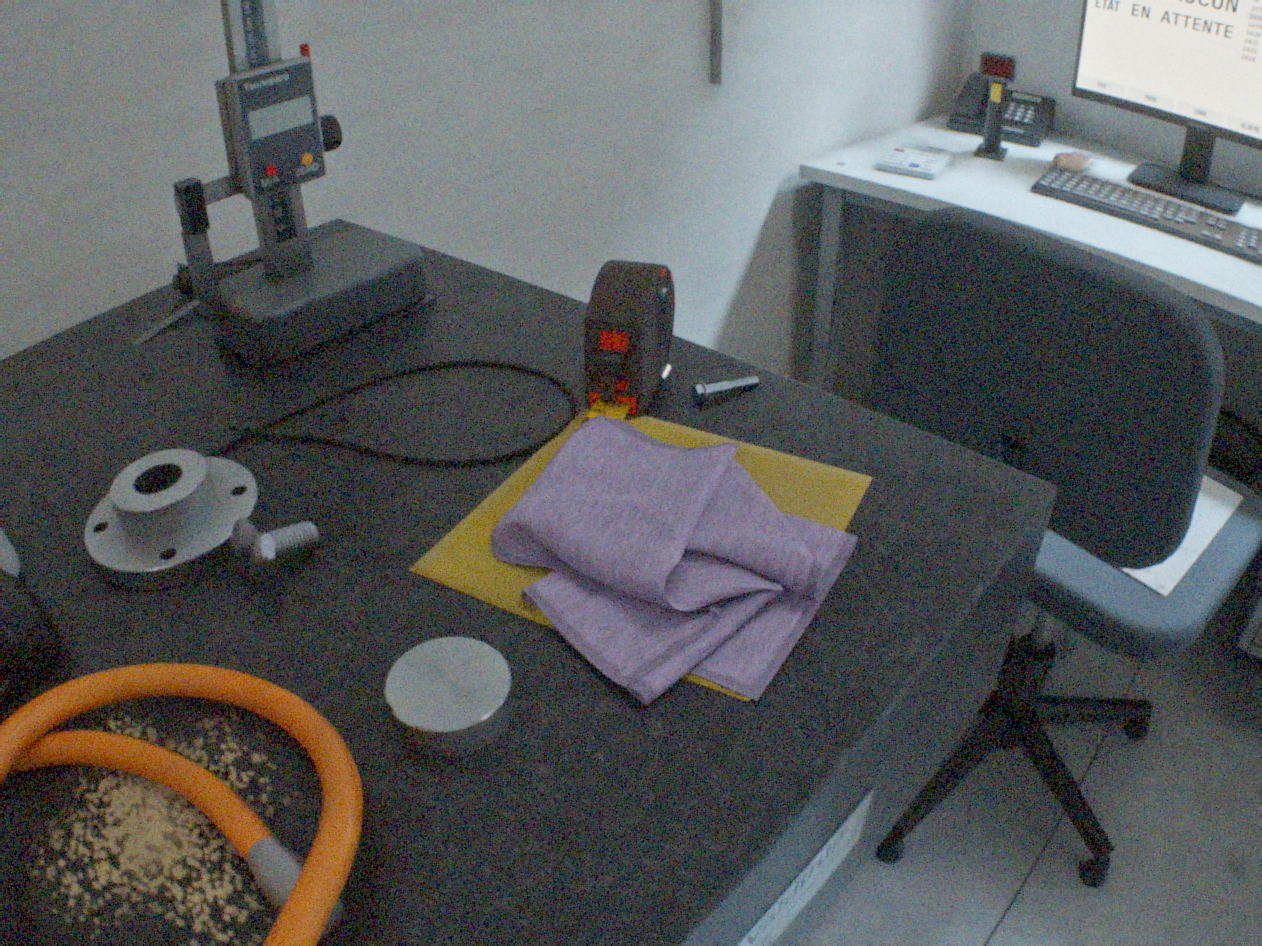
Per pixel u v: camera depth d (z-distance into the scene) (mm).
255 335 518
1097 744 1345
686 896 258
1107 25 1354
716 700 323
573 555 367
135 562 371
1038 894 1135
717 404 489
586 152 1087
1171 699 1405
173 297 645
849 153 1472
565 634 345
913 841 1232
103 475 449
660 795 290
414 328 575
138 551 377
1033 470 814
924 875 1183
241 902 253
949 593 363
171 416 497
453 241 990
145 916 244
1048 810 1252
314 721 297
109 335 597
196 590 374
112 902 247
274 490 434
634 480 414
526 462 447
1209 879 1106
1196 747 1312
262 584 371
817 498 418
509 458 451
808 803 286
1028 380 772
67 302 682
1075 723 1386
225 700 315
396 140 878
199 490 389
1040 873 1163
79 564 388
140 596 370
